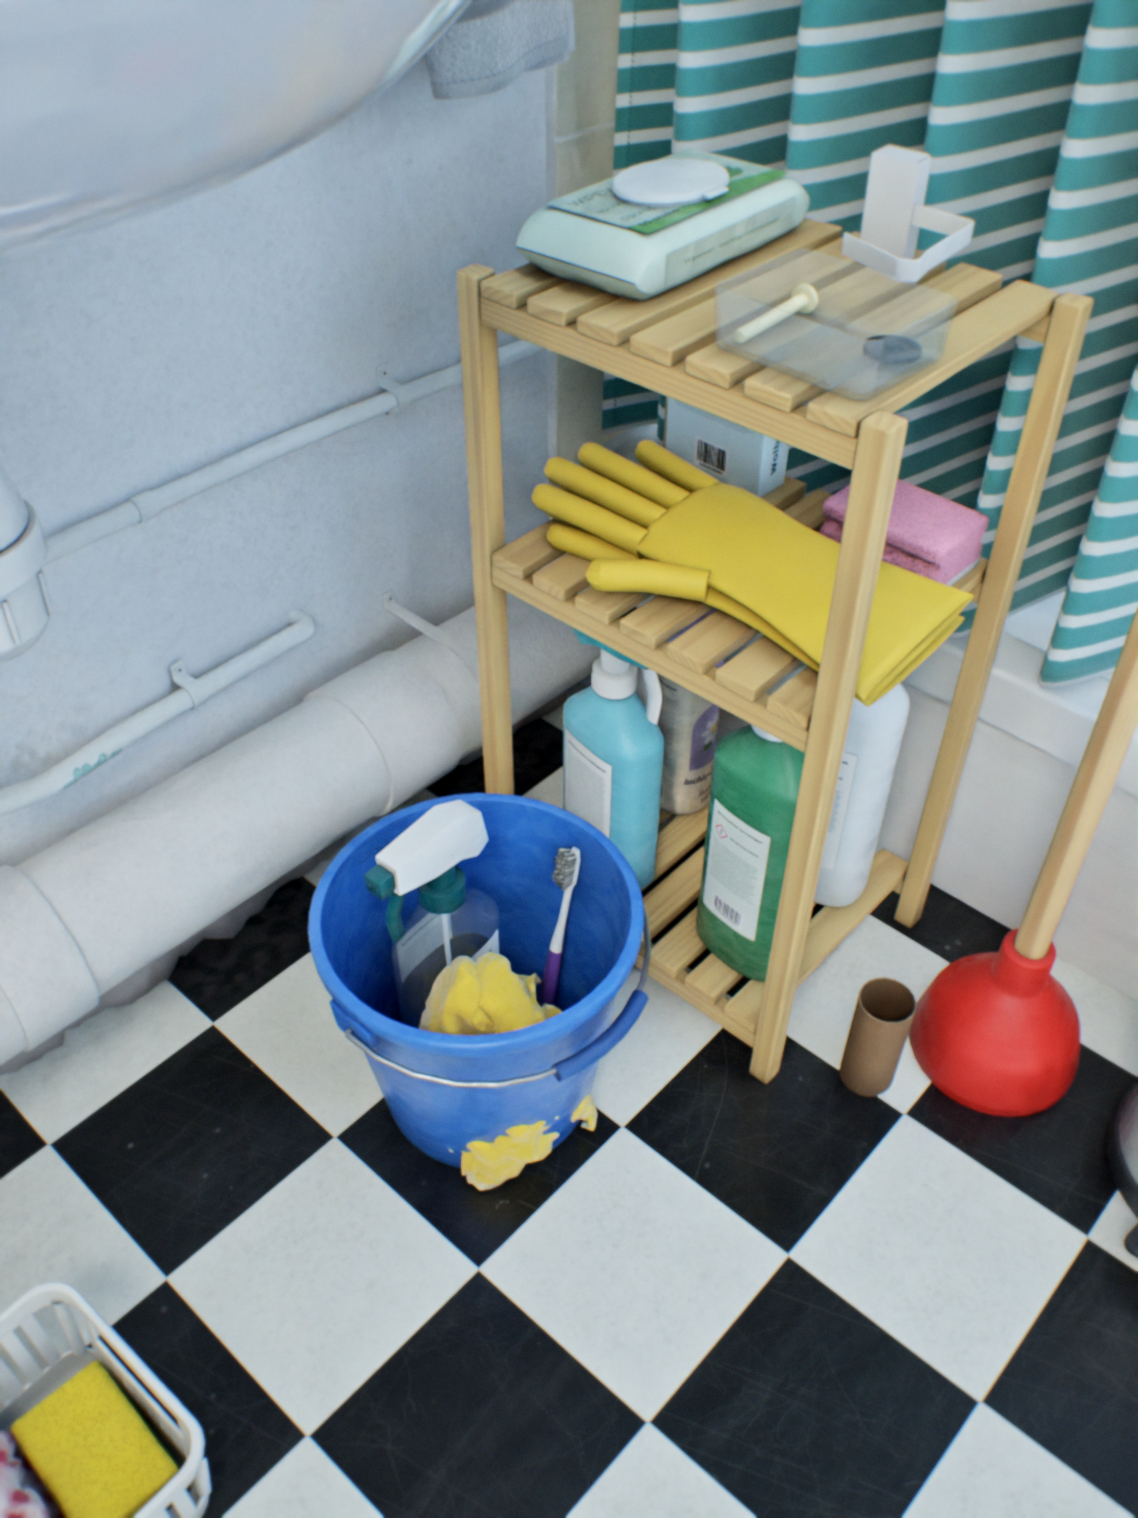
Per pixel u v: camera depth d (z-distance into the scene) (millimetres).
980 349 699
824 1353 838
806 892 844
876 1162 944
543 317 737
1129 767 928
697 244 733
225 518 930
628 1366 832
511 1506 767
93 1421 761
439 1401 815
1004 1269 881
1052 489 917
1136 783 931
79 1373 783
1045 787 1007
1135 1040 1024
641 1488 775
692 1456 789
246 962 1085
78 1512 721
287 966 1082
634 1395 818
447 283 985
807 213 883
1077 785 821
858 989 1065
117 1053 1015
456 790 1245
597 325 712
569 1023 789
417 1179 934
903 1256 889
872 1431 800
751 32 877
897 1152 950
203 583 943
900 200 760
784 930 877
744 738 880
